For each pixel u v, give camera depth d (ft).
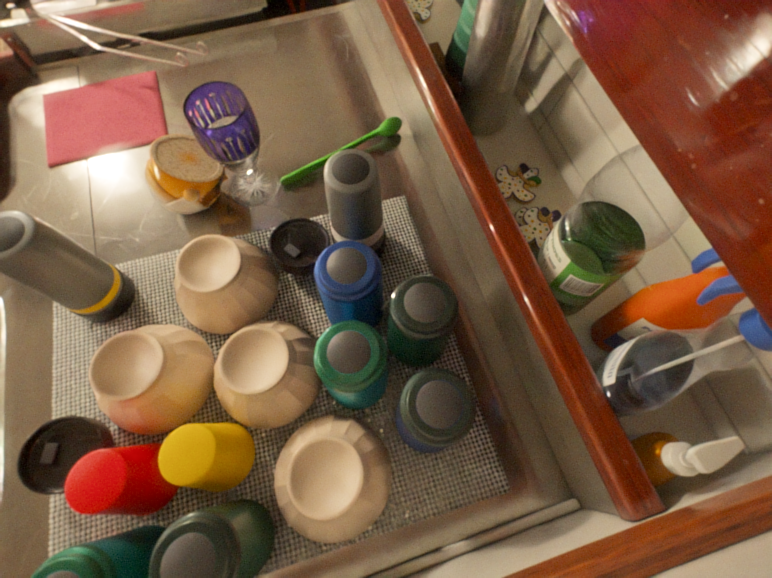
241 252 2.009
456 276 2.228
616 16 0.905
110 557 1.384
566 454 1.782
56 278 1.744
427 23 2.869
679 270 1.886
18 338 2.100
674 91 0.824
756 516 1.034
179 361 1.858
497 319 2.095
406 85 2.422
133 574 1.437
